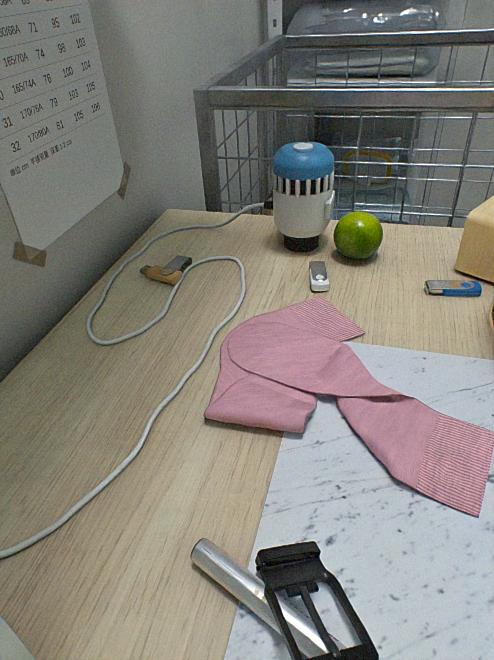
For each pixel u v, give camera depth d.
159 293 0.538
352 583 0.279
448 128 2.092
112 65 0.574
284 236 0.605
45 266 0.500
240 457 0.354
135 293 0.541
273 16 1.125
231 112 1.016
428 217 2.342
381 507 0.316
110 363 0.447
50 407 0.405
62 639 0.265
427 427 0.364
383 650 0.252
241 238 0.636
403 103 0.624
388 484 0.329
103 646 0.261
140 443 0.364
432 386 0.401
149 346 0.464
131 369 0.438
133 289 0.548
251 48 1.099
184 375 0.423
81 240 0.555
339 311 0.490
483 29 0.990
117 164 0.608
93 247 0.580
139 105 0.645
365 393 0.382
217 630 0.264
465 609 0.266
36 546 0.308
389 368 0.421
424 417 0.371
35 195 0.472
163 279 0.547
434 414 0.373
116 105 0.592
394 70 1.219
